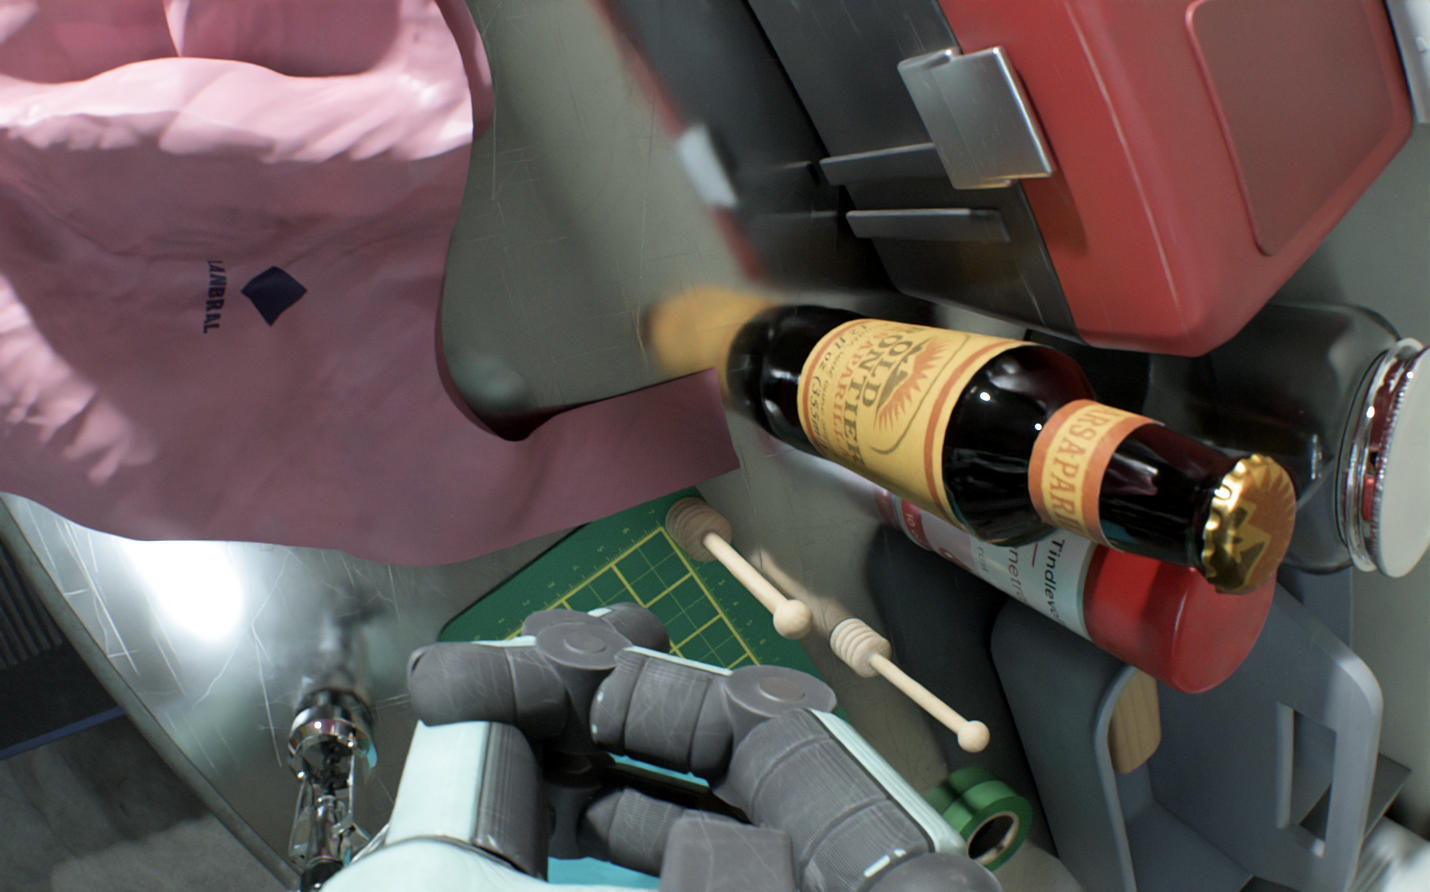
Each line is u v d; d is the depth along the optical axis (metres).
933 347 0.266
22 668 0.812
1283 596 0.326
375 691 0.337
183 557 0.301
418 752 0.153
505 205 0.320
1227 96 0.200
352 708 0.335
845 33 0.283
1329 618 0.423
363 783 0.292
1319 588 0.422
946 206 0.295
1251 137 0.206
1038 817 0.492
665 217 0.341
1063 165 0.225
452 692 0.158
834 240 0.367
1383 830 0.423
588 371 0.343
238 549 0.308
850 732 0.156
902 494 0.277
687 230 0.345
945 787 0.455
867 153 0.315
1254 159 0.208
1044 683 0.382
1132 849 0.508
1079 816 0.417
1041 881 0.513
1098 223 0.227
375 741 0.328
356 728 0.315
